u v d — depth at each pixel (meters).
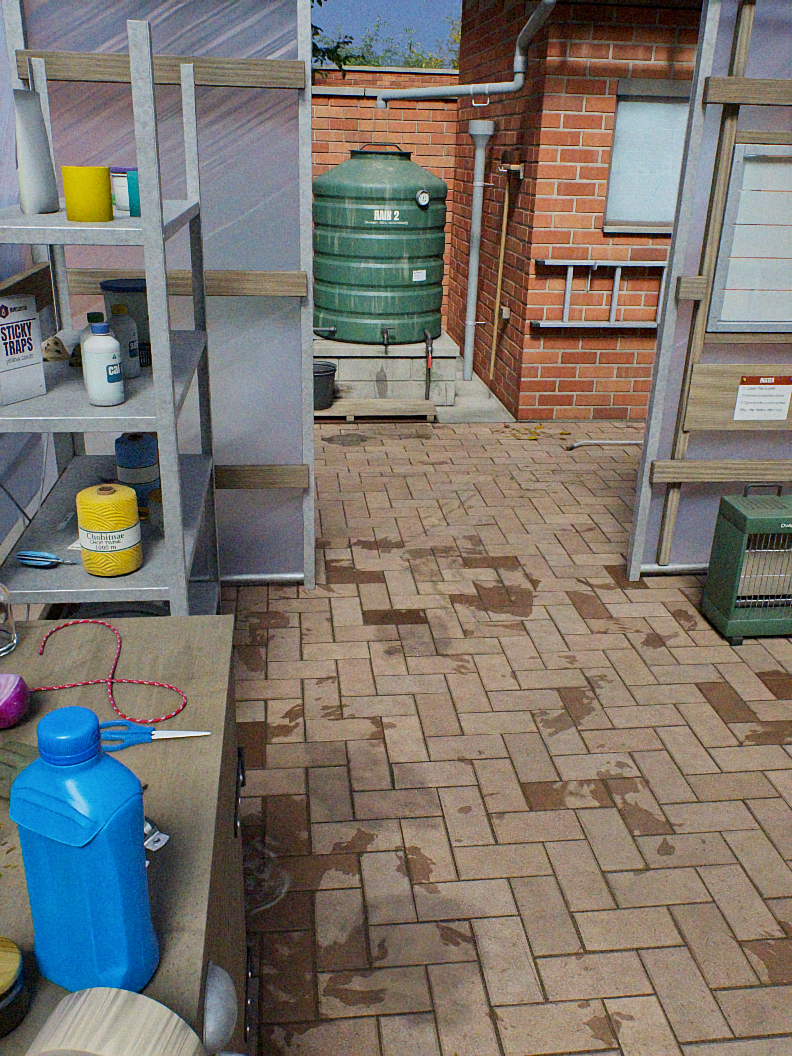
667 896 2.046
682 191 3.010
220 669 1.240
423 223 5.517
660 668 2.955
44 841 0.698
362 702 2.729
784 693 2.835
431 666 2.928
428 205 5.513
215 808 0.982
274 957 1.866
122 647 1.287
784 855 2.177
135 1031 0.602
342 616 3.224
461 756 2.498
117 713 1.136
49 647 1.282
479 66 6.456
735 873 2.117
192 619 1.368
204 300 2.660
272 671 2.876
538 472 4.725
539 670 2.923
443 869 2.105
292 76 2.715
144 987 0.772
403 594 3.398
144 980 0.760
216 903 1.001
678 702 2.775
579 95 4.927
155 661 1.255
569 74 4.879
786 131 2.973
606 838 2.215
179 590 2.004
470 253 6.230
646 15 4.812
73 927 0.721
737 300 3.186
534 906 2.009
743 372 3.257
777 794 2.385
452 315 7.644
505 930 1.946
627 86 4.936
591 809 2.313
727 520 3.066
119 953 0.731
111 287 2.427
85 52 2.633
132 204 1.950
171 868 0.899
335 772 2.422
